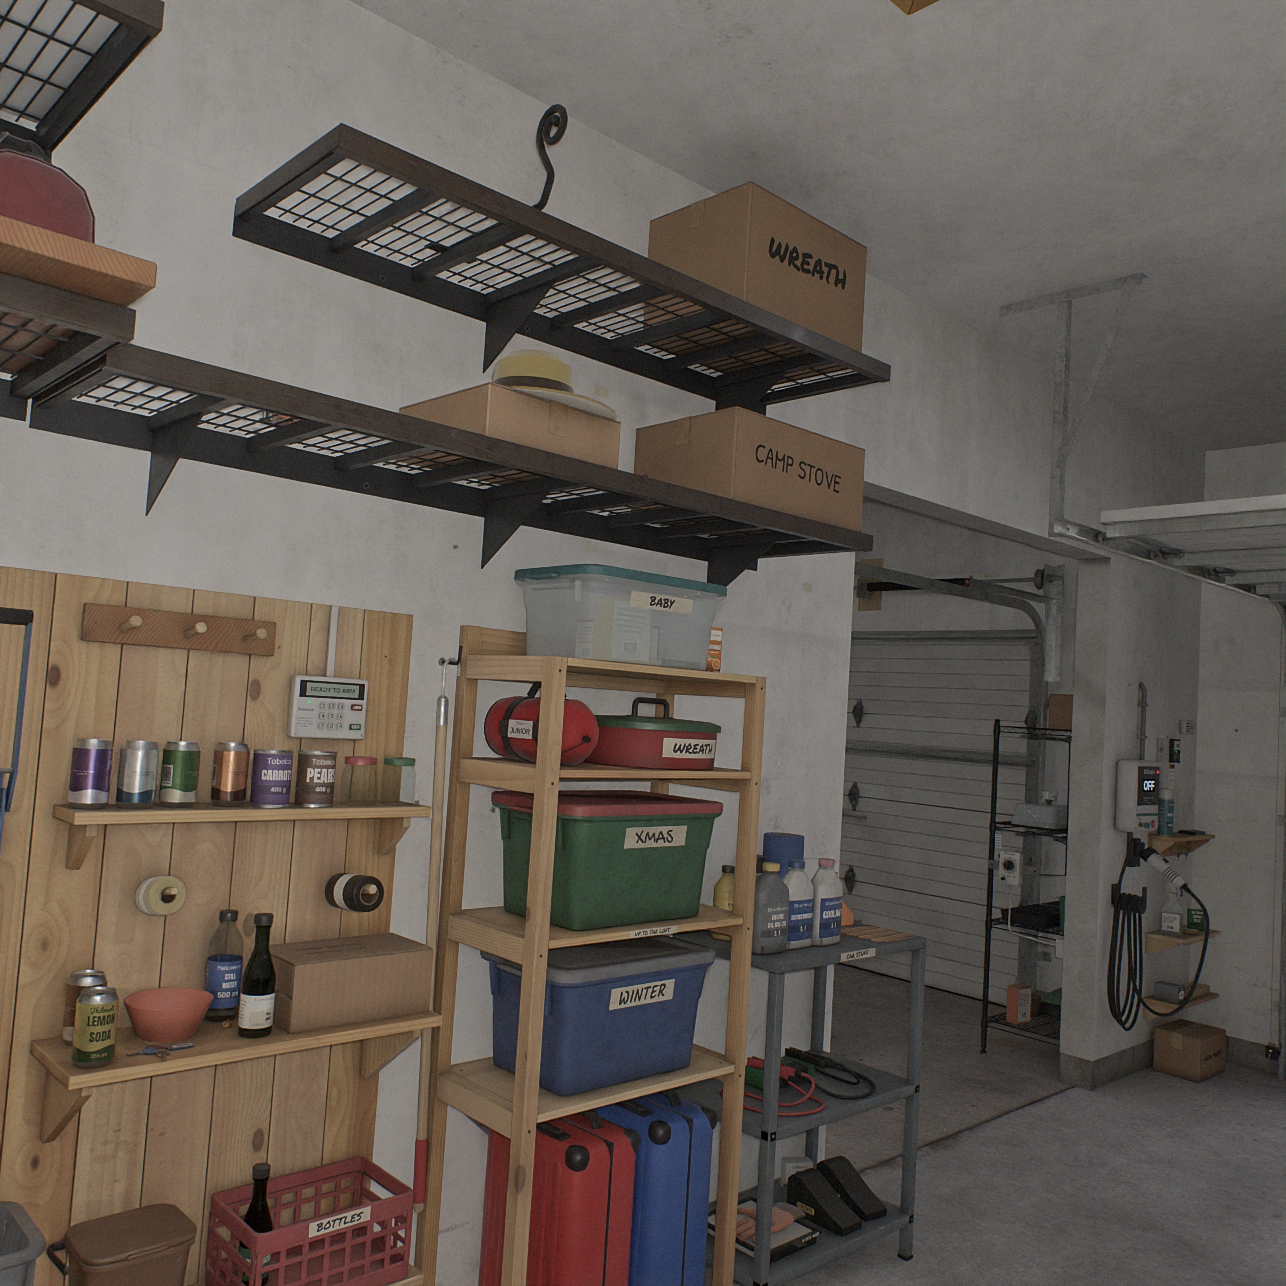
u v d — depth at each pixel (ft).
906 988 21.375
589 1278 7.952
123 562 6.920
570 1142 8.069
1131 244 11.113
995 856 20.744
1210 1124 14.786
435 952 8.246
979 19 7.747
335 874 7.774
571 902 8.038
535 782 7.728
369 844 8.004
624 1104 8.848
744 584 10.850
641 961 8.350
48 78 6.008
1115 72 8.263
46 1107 6.488
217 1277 7.007
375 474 8.092
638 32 8.141
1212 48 7.907
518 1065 7.593
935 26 7.855
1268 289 11.993
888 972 22.219
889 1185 12.179
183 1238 6.464
